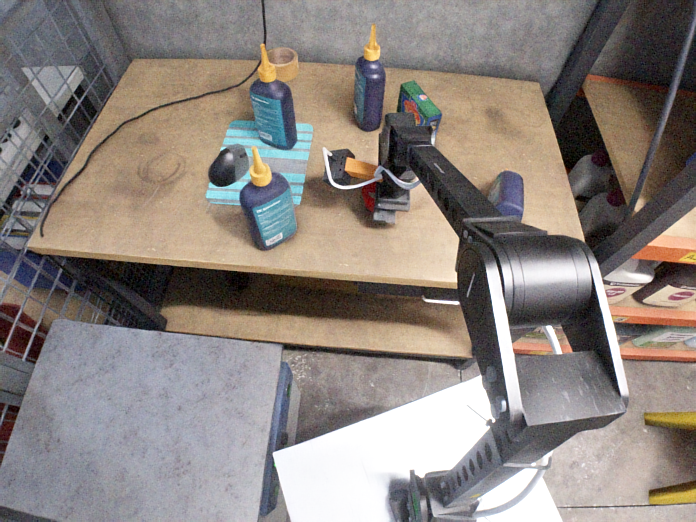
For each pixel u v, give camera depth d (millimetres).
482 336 260
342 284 1426
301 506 624
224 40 1101
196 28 1069
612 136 925
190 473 723
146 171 914
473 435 684
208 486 713
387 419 696
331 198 881
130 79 1090
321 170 921
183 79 1087
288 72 990
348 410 1498
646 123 957
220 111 1019
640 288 1104
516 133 1000
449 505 441
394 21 1017
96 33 1008
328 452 667
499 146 974
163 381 809
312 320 1447
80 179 901
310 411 1493
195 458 737
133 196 876
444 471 488
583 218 1075
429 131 600
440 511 452
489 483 350
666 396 1524
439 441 678
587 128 1269
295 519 614
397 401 1517
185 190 886
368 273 791
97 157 936
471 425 692
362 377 1561
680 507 1309
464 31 1022
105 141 956
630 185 847
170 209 860
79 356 828
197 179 903
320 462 659
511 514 619
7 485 688
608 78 1048
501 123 1017
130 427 760
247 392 804
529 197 896
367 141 971
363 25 1035
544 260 250
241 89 1065
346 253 812
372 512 621
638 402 1514
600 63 1052
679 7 870
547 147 979
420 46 1076
